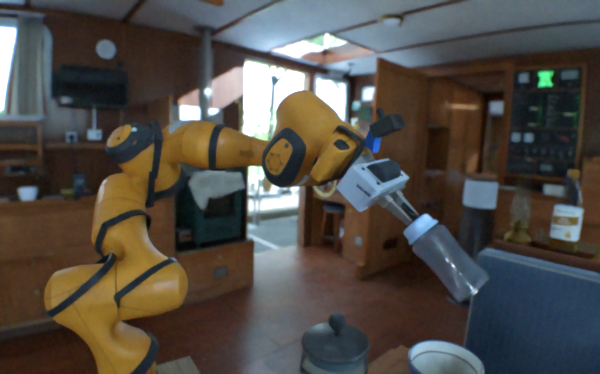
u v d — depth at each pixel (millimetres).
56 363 1528
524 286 882
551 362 826
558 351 813
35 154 1985
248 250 2622
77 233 1841
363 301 2487
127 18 2155
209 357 1737
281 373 1645
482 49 2577
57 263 1783
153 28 2381
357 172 490
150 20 2227
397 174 544
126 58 2292
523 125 2566
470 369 579
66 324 525
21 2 1722
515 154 2630
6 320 1605
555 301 821
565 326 801
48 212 1724
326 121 556
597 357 738
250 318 2173
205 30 2399
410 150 3211
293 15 2128
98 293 535
